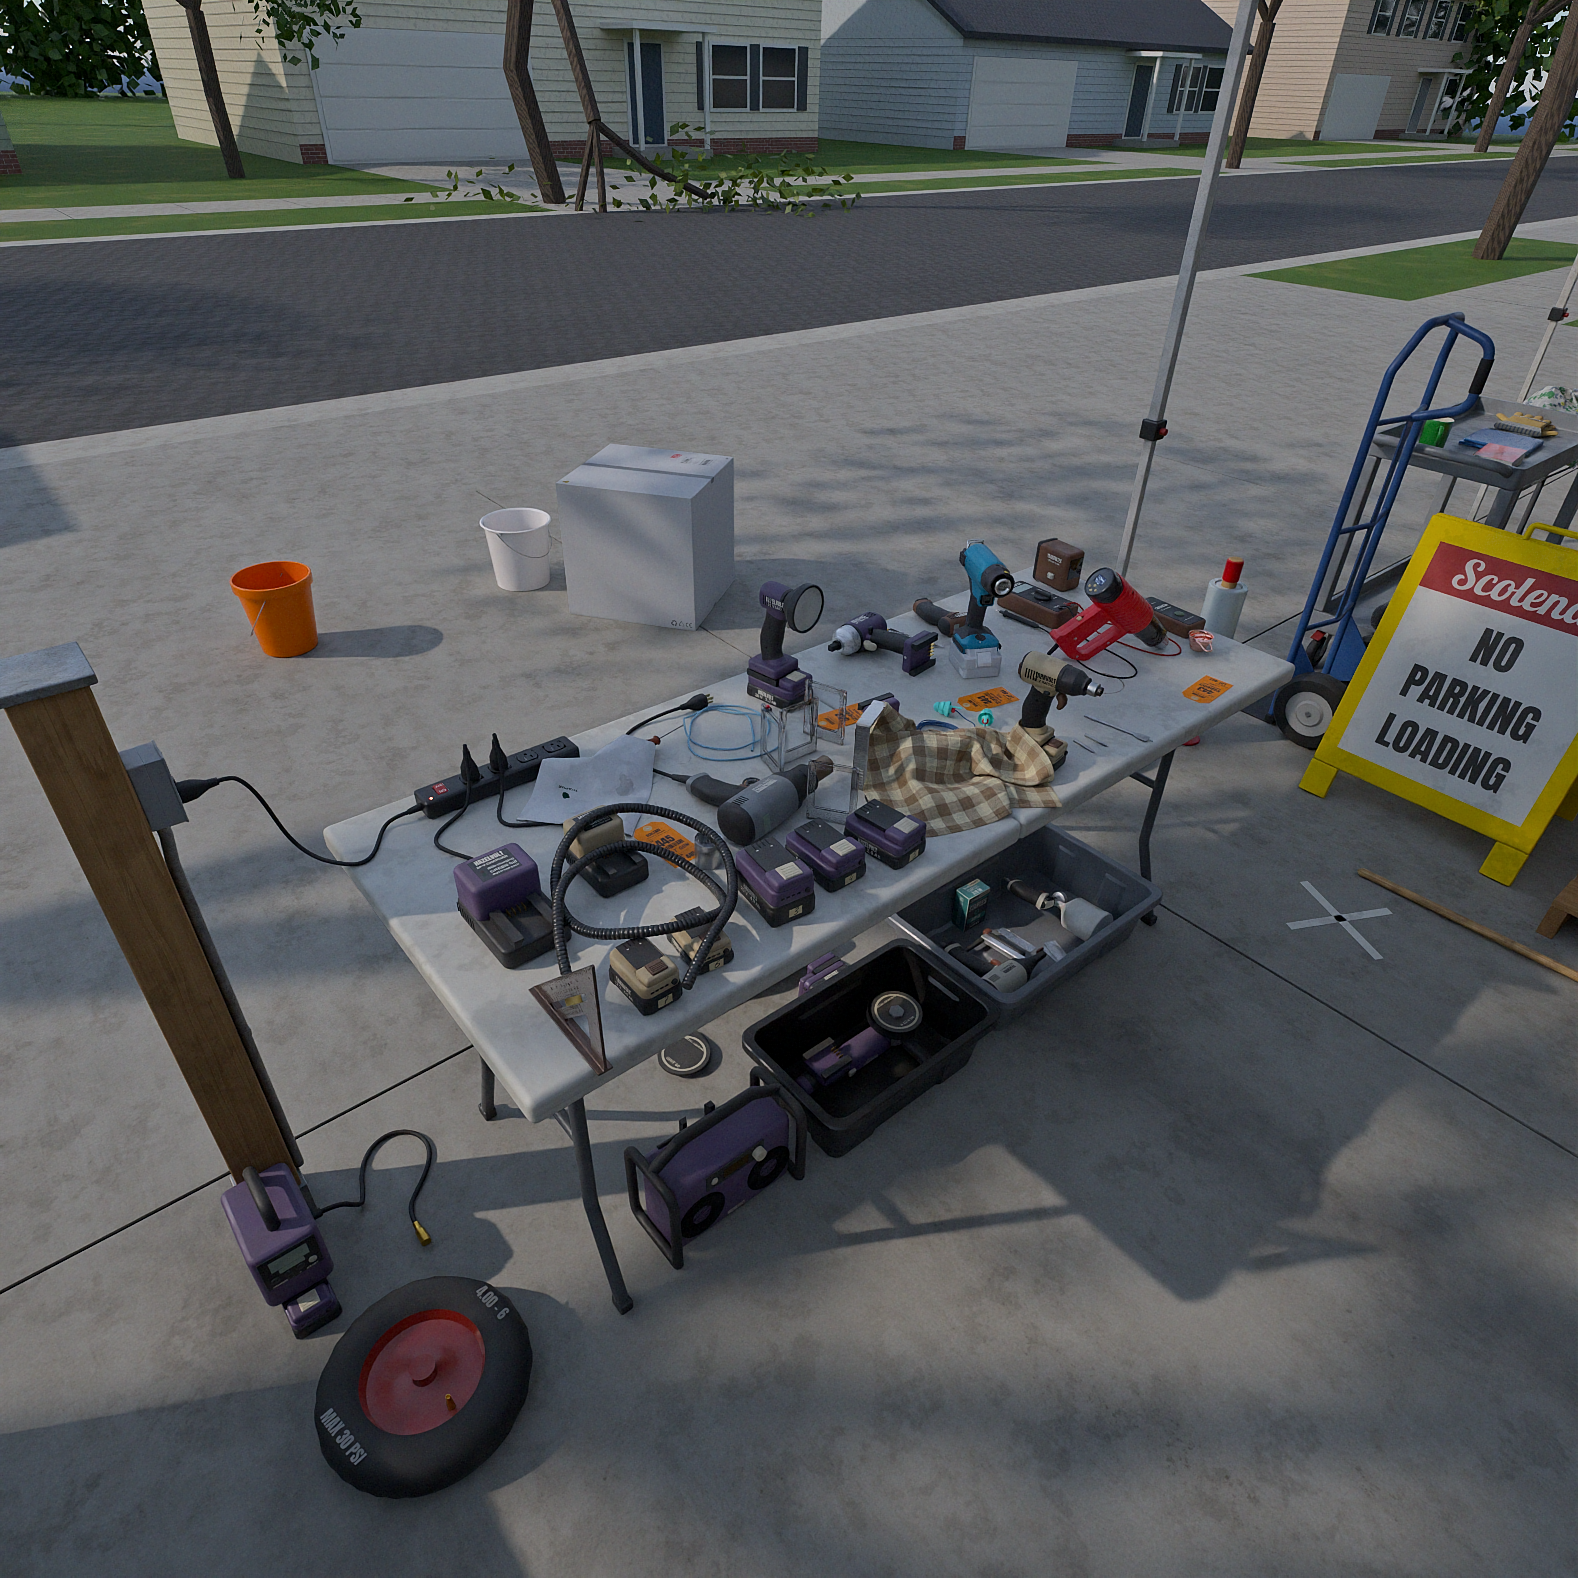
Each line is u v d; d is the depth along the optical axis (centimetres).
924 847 161.2
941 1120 208.9
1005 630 228.3
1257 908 265.2
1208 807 301.9
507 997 134.8
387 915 147.8
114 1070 214.3
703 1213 181.9
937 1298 178.4
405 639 377.7
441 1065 217.4
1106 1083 217.7
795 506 503.8
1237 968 247.0
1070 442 604.4
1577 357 835.6
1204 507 516.7
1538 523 260.2
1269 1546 149.3
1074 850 262.6
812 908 149.2
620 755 174.4
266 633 356.6
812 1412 162.8
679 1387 165.4
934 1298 178.4
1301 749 329.6
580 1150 157.8
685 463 391.1
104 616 387.3
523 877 142.3
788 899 145.1
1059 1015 233.2
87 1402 161.4
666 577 378.9
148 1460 155.0
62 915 252.4
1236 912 263.8
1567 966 245.5
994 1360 170.0
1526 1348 173.8
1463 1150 206.0
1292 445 610.2
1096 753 187.3
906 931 233.5
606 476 376.4
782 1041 213.3
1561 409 391.3
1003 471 556.6
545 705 341.0
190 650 366.7
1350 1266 185.1
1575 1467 158.8
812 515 494.0
